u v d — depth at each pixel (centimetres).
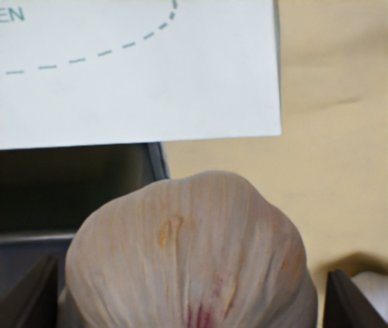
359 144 37.1
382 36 33.0
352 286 13.4
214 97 27.0
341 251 42.3
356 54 33.8
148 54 26.1
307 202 40.0
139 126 28.2
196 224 12.7
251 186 13.7
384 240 41.5
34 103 27.9
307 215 40.7
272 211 13.5
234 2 24.5
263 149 37.9
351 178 38.7
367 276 41.4
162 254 12.3
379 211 40.0
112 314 12.3
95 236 13.0
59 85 27.2
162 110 27.6
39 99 27.7
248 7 24.5
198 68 26.3
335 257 42.7
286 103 35.9
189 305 12.2
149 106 27.5
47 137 28.9
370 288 40.6
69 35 25.8
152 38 25.6
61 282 35.5
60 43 26.0
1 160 37.4
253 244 12.8
